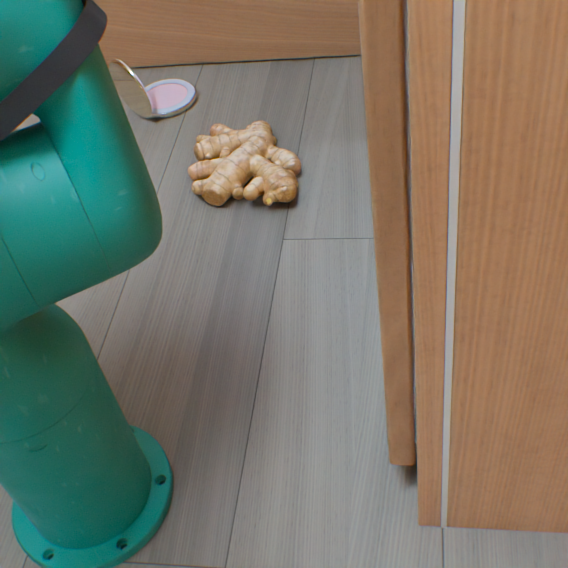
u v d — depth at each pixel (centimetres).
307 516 57.2
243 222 81.2
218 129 89.9
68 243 39.5
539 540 53.7
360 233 77.7
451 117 30.5
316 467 60.0
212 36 101.4
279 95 97.2
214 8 98.5
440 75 29.2
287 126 92.3
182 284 76.0
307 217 80.4
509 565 52.8
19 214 38.4
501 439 46.3
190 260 78.2
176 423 64.6
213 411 64.9
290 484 59.3
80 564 55.9
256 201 83.3
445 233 35.0
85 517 53.9
